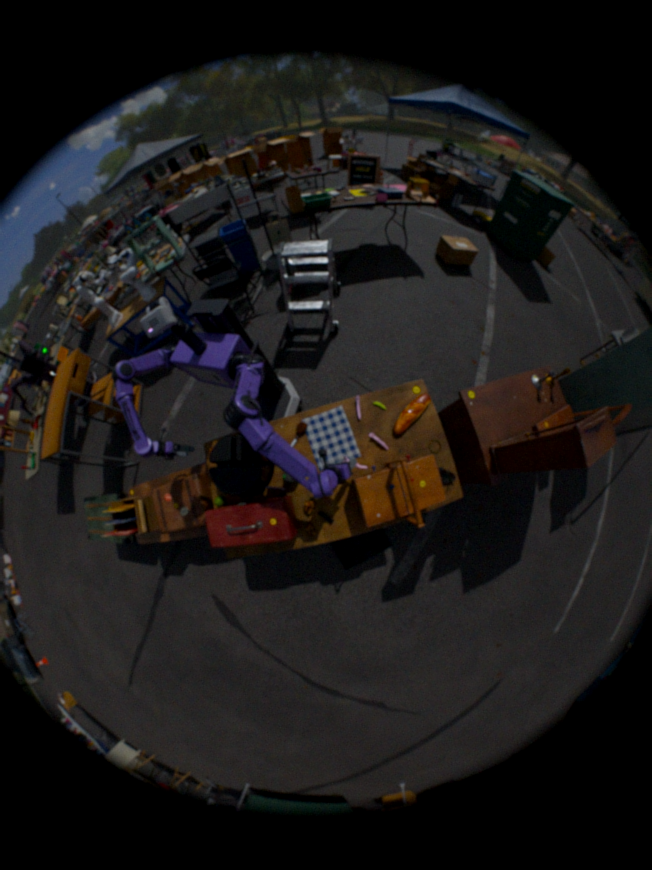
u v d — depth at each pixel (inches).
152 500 49.54
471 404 30.98
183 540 66.09
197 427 74.37
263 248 94.39
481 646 41.05
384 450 35.14
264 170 79.65
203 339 30.70
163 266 61.02
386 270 79.03
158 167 124.28
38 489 91.05
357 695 43.64
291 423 38.39
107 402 62.87
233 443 34.70
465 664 40.03
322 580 57.61
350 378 69.90
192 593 61.22
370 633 50.89
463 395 31.51
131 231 41.80
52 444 39.17
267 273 87.80
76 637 59.60
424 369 67.00
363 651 49.30
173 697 47.56
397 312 73.22
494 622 42.93
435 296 72.89
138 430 26.68
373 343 71.57
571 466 13.26
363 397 37.56
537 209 36.37
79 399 81.03
